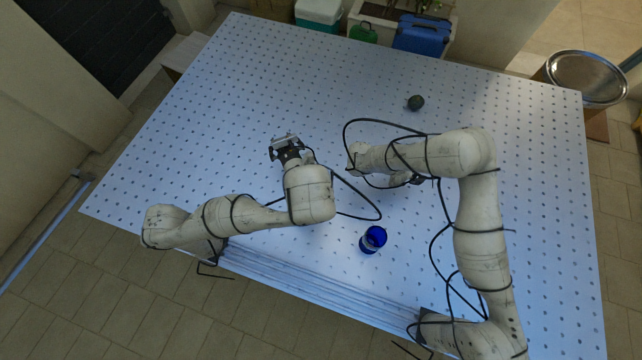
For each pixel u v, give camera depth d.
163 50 2.424
